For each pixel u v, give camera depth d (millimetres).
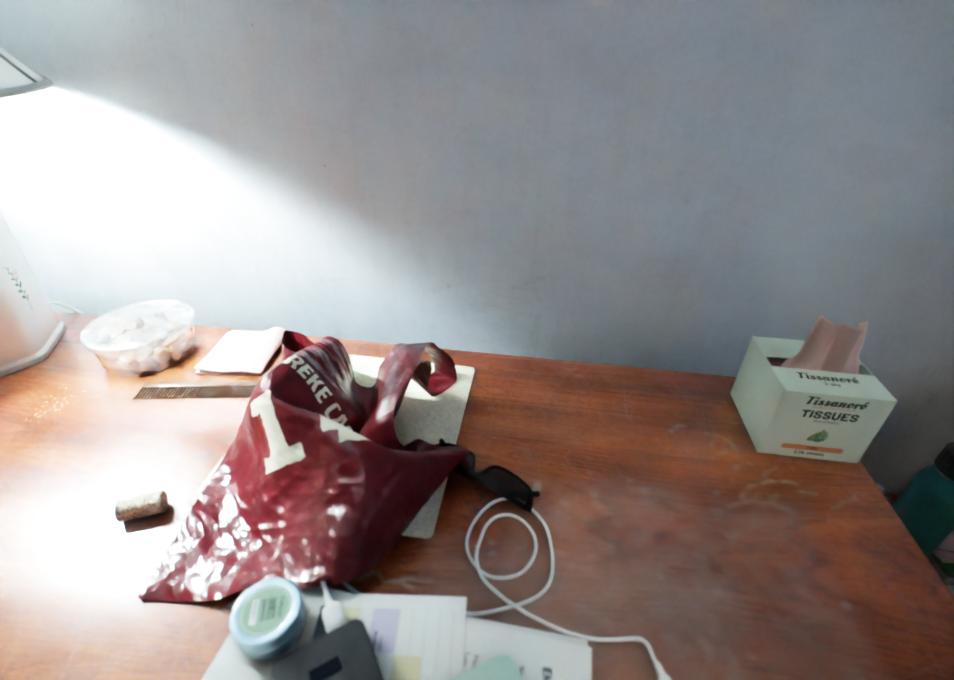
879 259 695
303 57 660
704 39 585
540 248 760
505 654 362
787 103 609
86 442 590
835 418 552
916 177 632
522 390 688
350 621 373
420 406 650
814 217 677
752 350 632
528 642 378
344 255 817
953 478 695
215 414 635
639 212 708
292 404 521
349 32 636
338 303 872
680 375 724
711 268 738
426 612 395
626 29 591
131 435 601
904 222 664
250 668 359
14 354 698
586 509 520
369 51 644
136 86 714
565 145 673
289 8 631
